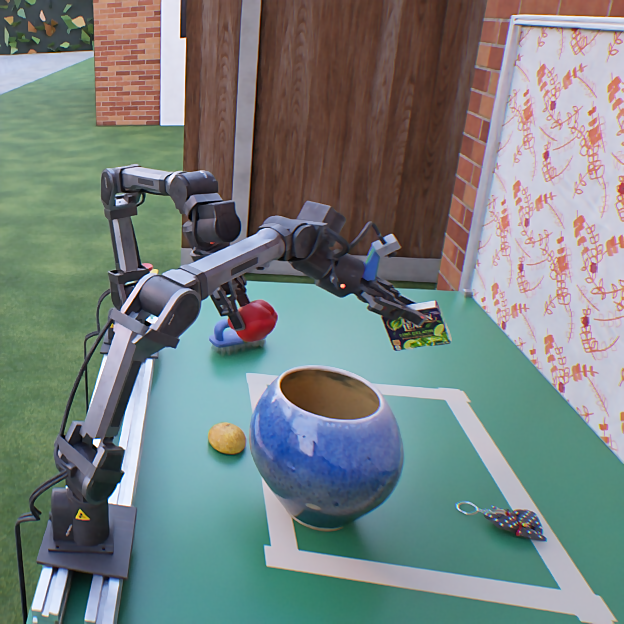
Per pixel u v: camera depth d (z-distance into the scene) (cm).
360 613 85.6
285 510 103.7
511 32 149.3
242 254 95.3
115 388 88.0
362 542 96.7
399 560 93.2
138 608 88.5
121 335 88.6
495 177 159.2
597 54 119.5
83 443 93.9
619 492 102.8
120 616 87.5
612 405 112.1
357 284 102.8
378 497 89.9
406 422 122.9
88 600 85.9
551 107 134.7
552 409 123.8
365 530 98.8
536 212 139.4
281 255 99.5
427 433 119.5
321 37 342.5
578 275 123.3
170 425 126.8
